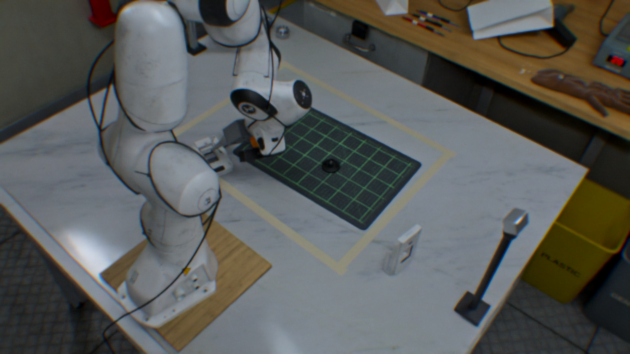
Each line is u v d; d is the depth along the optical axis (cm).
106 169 139.5
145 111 79.8
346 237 126.8
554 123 222.7
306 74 172.0
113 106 157.6
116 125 86.3
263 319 111.1
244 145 147.3
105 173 138.5
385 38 181.8
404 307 114.2
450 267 121.8
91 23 261.4
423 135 153.3
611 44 156.0
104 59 278.1
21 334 189.1
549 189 140.1
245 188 136.6
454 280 119.4
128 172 89.4
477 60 162.3
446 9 183.6
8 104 247.2
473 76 229.4
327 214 131.5
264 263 119.4
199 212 88.7
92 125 151.4
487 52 165.6
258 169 141.5
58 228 125.5
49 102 264.4
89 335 190.0
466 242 127.0
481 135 154.2
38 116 261.9
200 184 86.1
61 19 247.6
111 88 163.6
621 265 176.2
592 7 184.8
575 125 216.8
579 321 200.7
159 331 107.0
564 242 186.1
